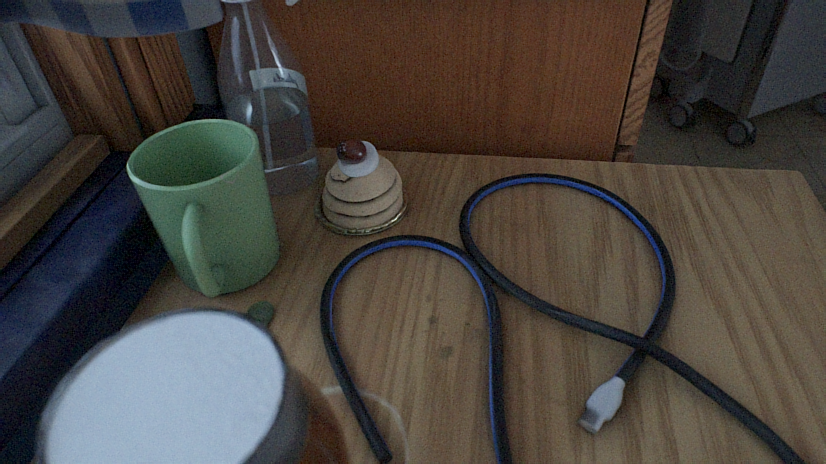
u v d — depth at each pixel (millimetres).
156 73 460
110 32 271
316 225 459
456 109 552
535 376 343
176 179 411
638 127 536
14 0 285
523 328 371
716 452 303
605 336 351
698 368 342
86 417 164
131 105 462
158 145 391
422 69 530
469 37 503
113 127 457
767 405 322
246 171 359
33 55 424
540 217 454
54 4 272
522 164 511
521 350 358
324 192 462
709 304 379
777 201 457
